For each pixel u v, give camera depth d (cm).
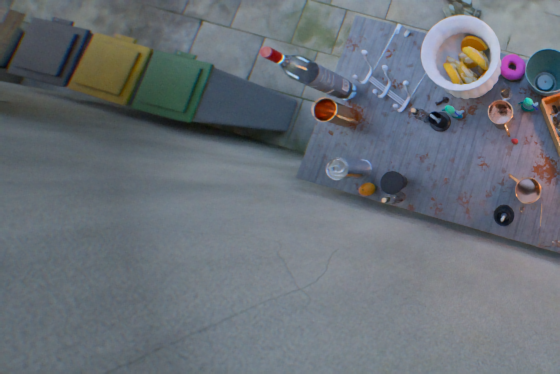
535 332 39.6
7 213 33.7
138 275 29.5
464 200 78.7
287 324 28.4
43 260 28.0
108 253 31.6
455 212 78.3
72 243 31.6
